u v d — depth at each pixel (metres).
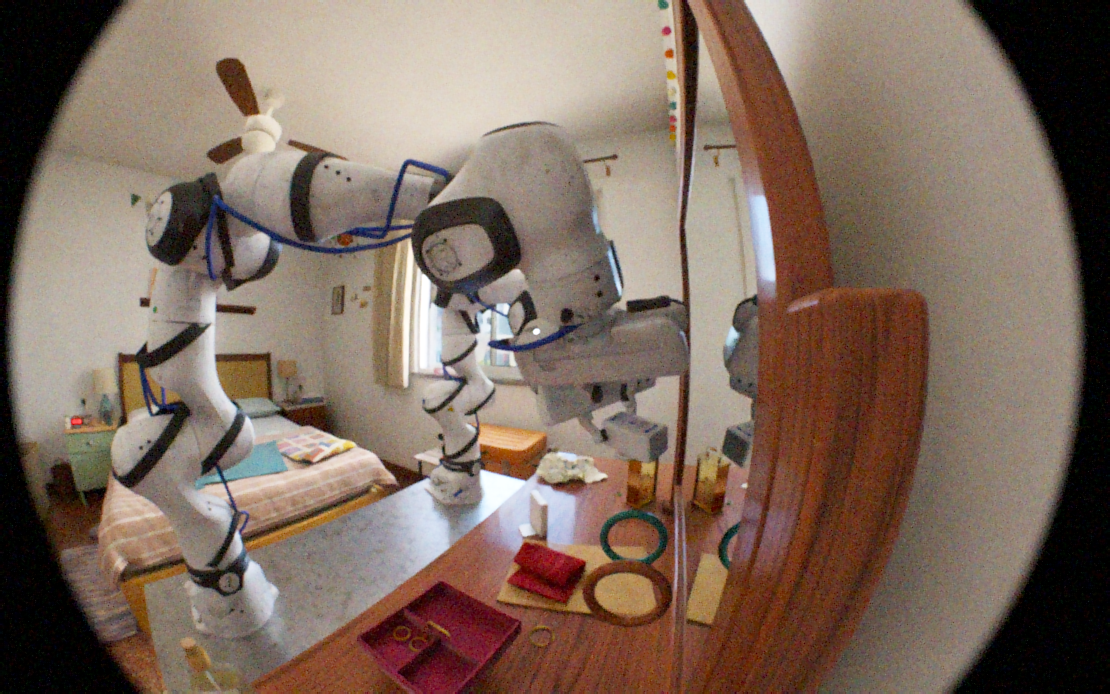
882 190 0.095
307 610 0.330
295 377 2.573
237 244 0.275
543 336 0.328
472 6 0.794
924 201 0.067
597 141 1.746
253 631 0.233
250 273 0.325
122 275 0.971
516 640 0.280
